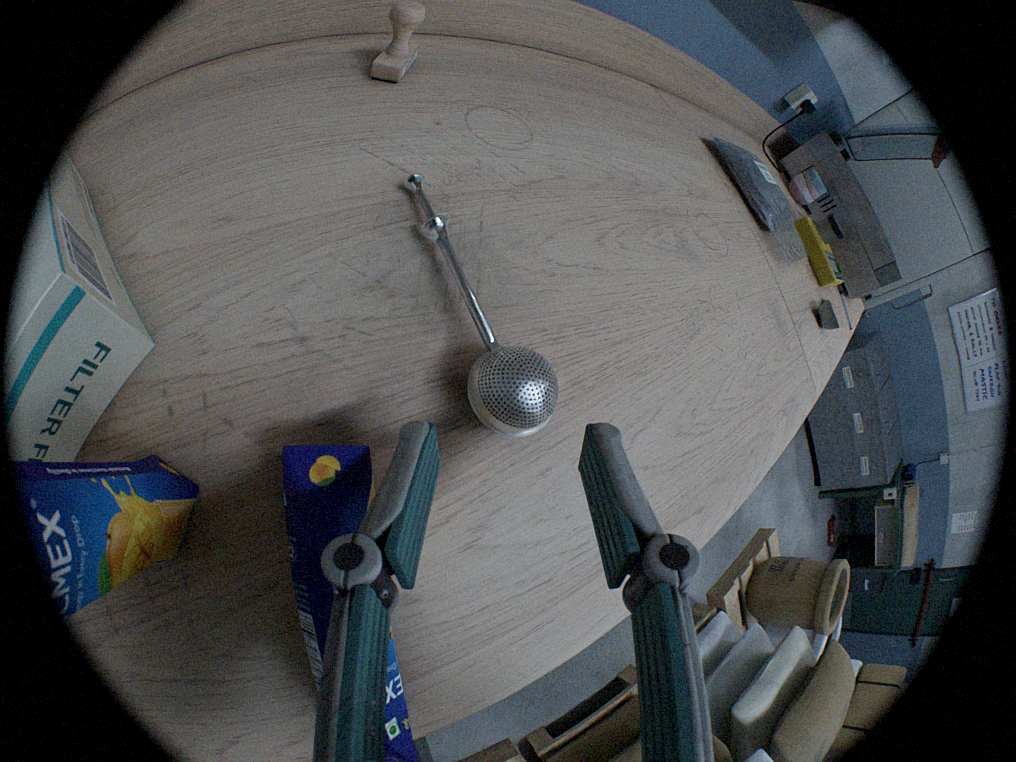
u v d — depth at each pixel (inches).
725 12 10.54
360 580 2.90
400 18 6.75
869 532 73.73
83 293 2.54
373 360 7.08
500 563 7.12
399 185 8.21
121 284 4.58
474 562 6.92
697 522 9.60
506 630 6.78
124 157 4.79
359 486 4.75
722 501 10.26
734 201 16.50
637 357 9.92
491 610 6.78
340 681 2.01
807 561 44.54
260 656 4.62
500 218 9.16
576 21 11.36
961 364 38.82
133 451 4.49
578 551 7.88
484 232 8.85
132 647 3.10
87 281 2.74
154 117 5.27
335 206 7.41
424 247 8.09
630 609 3.47
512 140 10.21
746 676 31.28
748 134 25.17
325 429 6.40
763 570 50.28
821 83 16.25
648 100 16.01
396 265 7.72
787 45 12.38
